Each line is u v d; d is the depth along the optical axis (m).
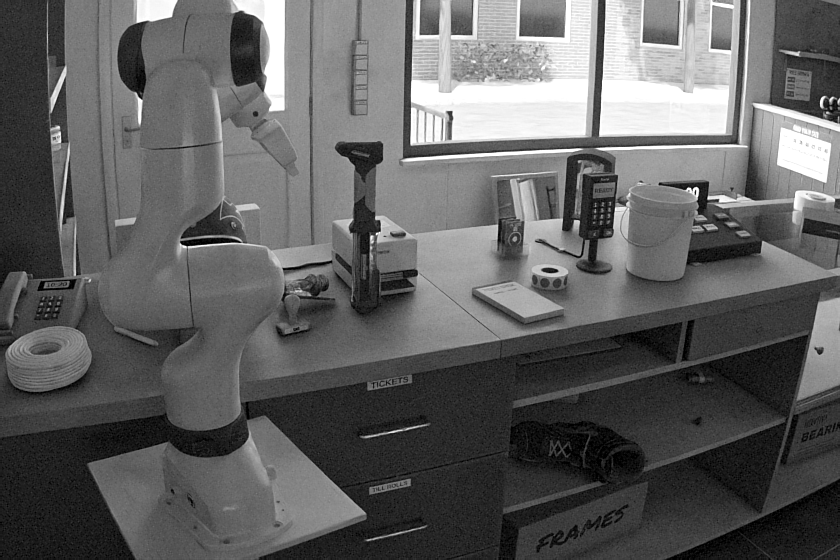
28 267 1.847
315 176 3.833
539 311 1.645
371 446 1.549
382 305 1.693
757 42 4.696
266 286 1.026
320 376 1.412
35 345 1.341
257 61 1.012
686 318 1.744
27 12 1.622
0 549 1.287
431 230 4.211
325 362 1.437
